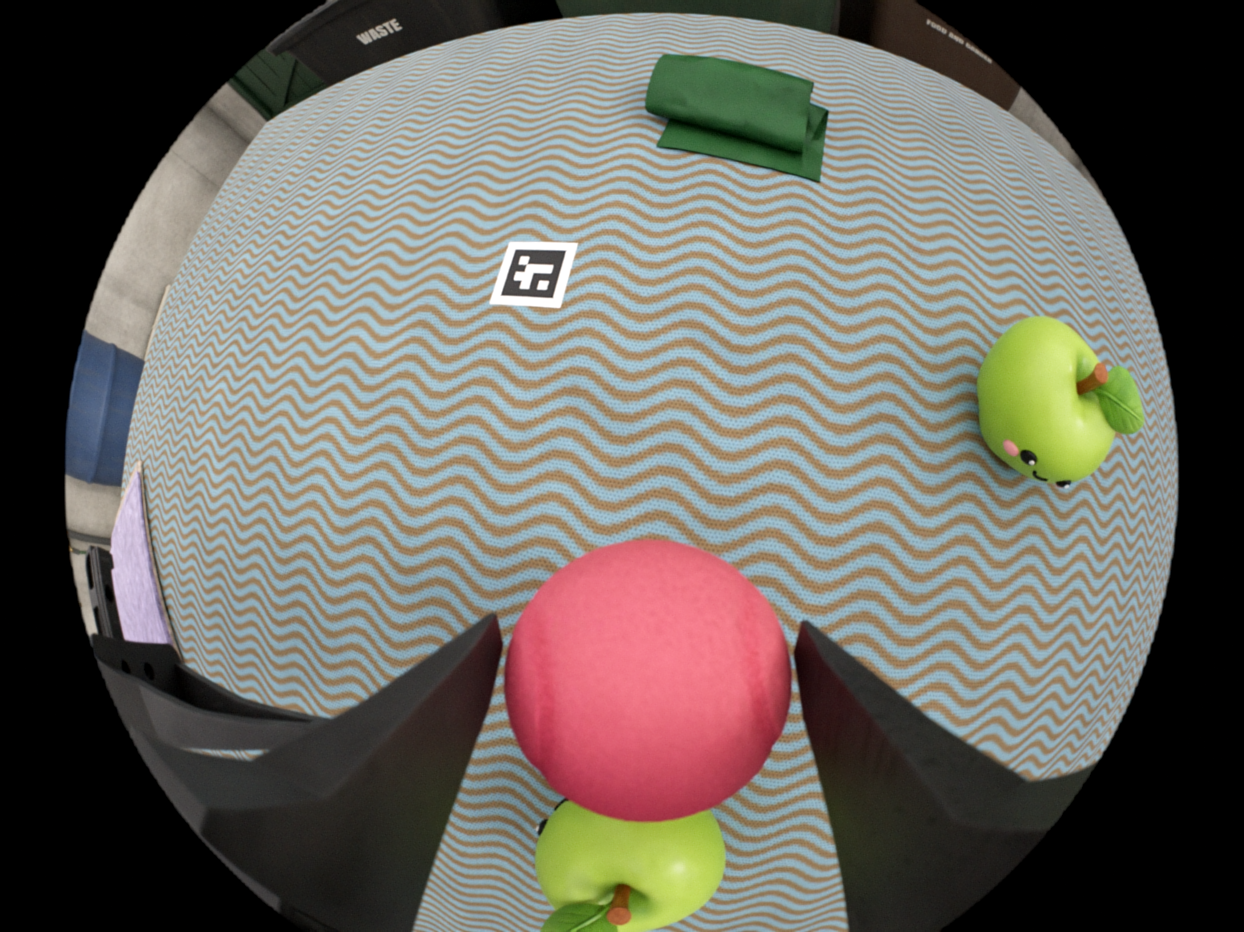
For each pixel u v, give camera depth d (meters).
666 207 0.210
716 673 0.071
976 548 0.166
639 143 0.220
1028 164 0.181
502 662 0.192
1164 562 0.122
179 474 0.249
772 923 0.150
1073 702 0.138
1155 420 0.141
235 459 0.235
